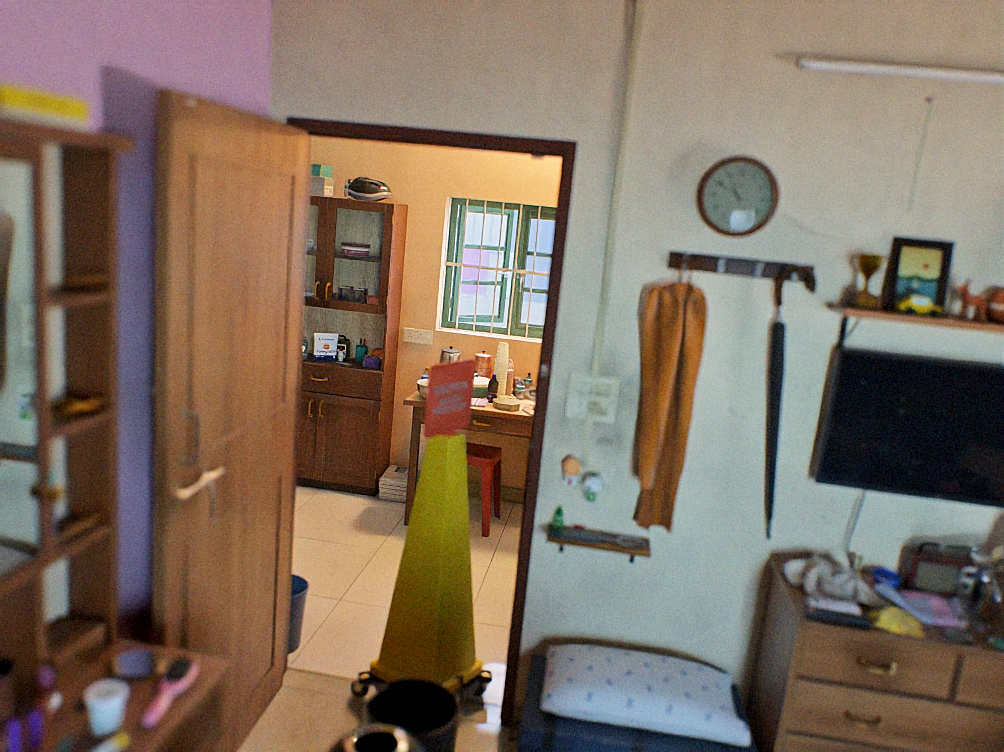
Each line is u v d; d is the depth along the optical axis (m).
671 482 2.619
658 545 2.723
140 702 1.687
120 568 2.121
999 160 2.342
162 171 1.822
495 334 5.136
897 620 2.244
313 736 2.786
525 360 5.046
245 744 2.712
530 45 2.477
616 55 2.445
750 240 2.490
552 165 4.793
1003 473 2.433
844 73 2.360
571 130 2.507
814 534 2.636
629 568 2.755
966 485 2.456
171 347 1.915
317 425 5.006
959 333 2.450
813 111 2.392
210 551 2.268
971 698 2.219
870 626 2.239
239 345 2.297
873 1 2.312
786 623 2.388
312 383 4.957
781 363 2.488
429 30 2.513
